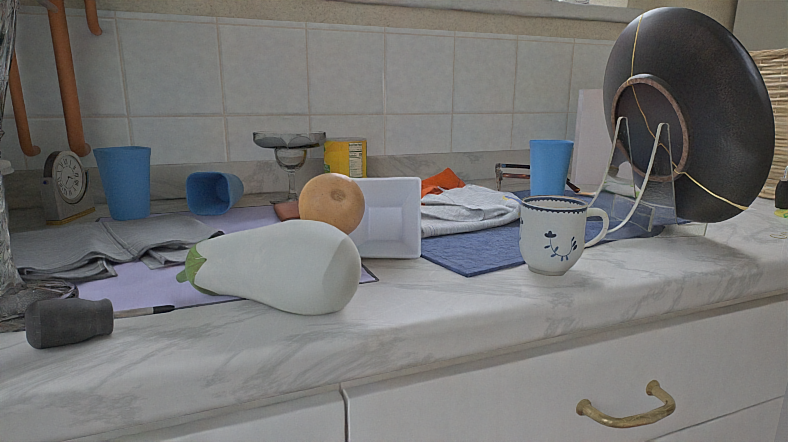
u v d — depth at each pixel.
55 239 0.573
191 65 0.825
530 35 1.051
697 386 0.574
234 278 0.387
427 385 0.427
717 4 1.234
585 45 1.107
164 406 0.320
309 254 0.357
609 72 0.670
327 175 0.424
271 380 0.344
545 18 1.062
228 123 0.867
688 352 0.552
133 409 0.313
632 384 0.529
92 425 0.306
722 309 0.575
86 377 0.308
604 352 0.501
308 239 0.364
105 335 0.362
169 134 0.836
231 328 0.373
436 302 0.422
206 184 0.783
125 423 0.314
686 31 0.529
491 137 1.072
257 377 0.340
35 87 0.753
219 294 0.422
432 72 0.986
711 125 0.525
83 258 0.494
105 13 0.764
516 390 0.468
